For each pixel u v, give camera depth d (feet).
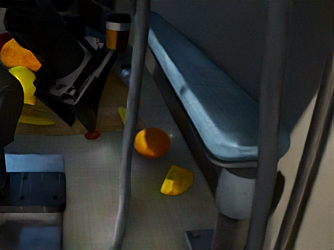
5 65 2.837
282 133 1.173
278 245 1.043
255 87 1.639
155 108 2.459
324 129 1.169
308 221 1.245
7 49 2.753
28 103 2.299
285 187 1.398
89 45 1.668
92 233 1.388
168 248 1.362
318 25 1.184
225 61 1.963
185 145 2.068
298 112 1.316
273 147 0.711
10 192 1.434
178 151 2.000
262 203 0.792
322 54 1.171
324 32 1.155
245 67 1.733
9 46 2.748
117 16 3.234
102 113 2.311
